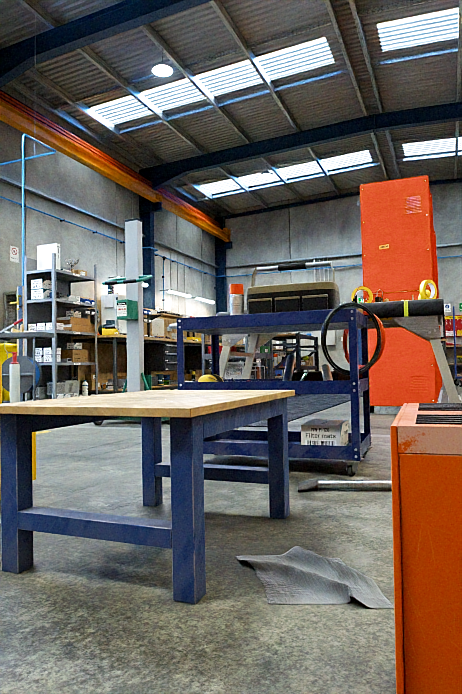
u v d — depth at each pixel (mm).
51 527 1139
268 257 16215
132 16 7013
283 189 15122
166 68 8011
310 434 2299
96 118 10117
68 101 9393
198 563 1022
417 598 430
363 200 4894
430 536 428
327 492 1879
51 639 882
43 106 9502
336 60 8935
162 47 8032
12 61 7806
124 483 2098
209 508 1699
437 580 425
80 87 9288
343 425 2347
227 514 1625
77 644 865
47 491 1981
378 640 858
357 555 1249
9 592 1075
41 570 1193
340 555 1252
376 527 1461
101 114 10226
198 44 8292
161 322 9131
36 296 6137
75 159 9856
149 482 1737
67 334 6786
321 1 7446
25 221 9176
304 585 1069
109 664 804
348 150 12389
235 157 11799
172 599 1031
